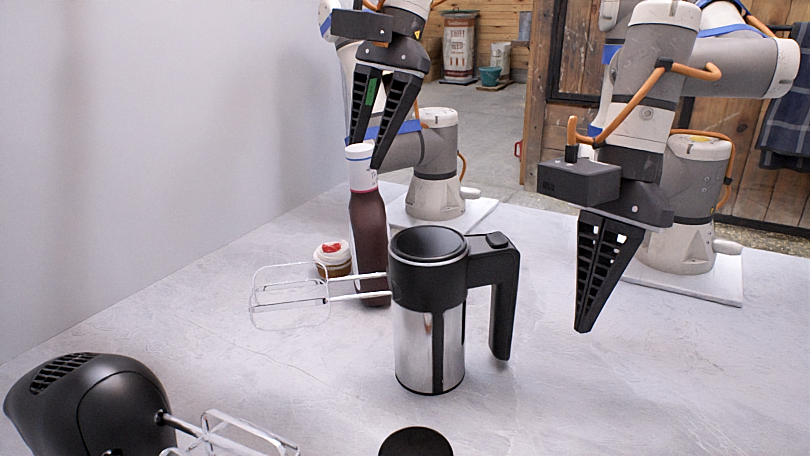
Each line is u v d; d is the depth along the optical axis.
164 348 0.689
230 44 0.879
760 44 0.525
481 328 0.712
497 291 0.587
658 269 0.820
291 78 1.026
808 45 2.125
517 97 5.900
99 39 0.690
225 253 0.932
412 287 0.532
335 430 0.555
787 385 0.598
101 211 0.742
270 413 0.579
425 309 0.540
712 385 0.601
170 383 0.627
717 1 0.641
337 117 1.182
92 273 0.749
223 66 0.876
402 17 0.648
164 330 0.725
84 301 0.747
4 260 0.644
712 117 2.515
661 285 0.785
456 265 0.526
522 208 1.083
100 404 0.329
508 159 3.857
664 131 0.489
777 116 2.285
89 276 0.746
